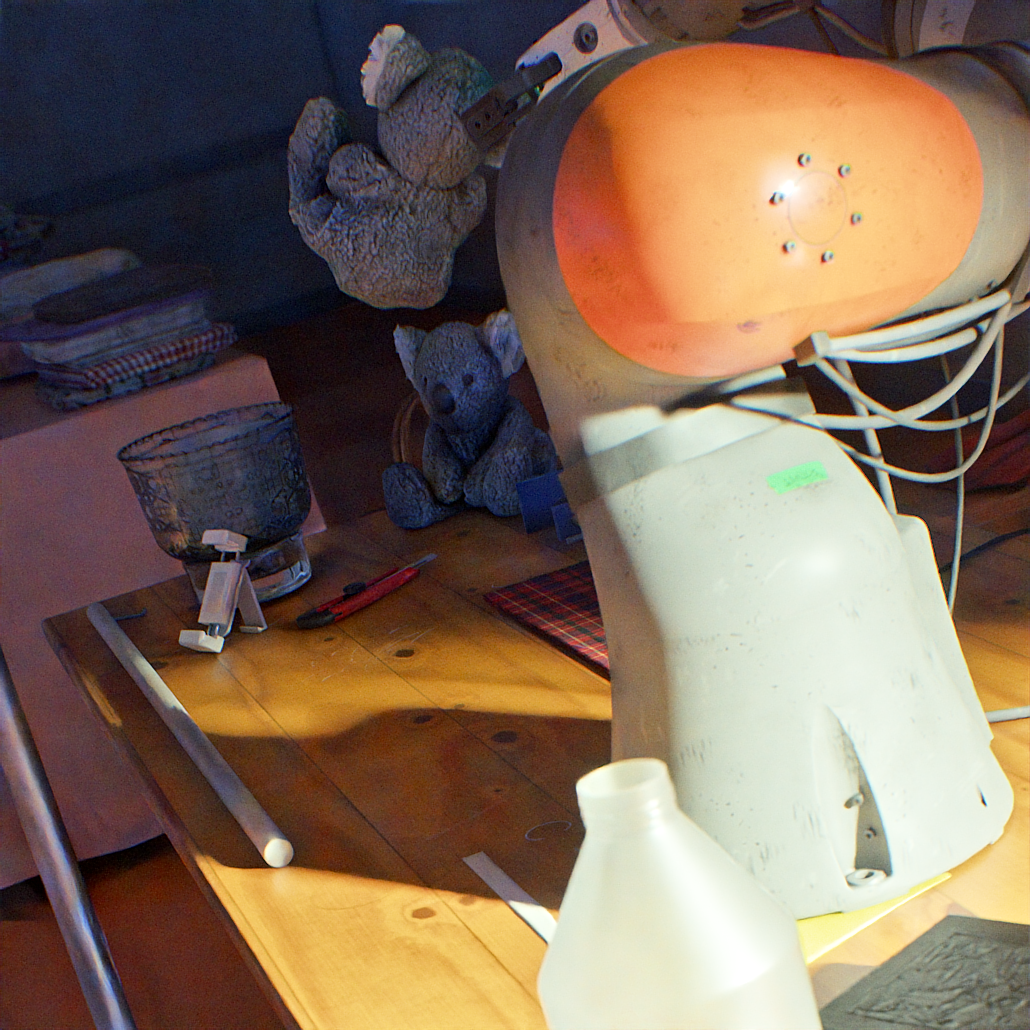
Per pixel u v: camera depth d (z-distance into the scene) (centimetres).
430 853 149.2
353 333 956.9
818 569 121.1
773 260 110.1
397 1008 128.1
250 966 143.1
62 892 291.6
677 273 110.7
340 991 132.2
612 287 113.4
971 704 139.8
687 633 122.7
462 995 127.5
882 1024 104.5
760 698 122.7
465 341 230.0
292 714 186.4
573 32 166.0
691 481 123.0
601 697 170.2
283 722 184.9
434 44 856.1
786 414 125.7
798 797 123.6
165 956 360.0
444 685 183.1
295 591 225.2
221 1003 337.0
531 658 183.9
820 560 121.1
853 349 118.8
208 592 212.0
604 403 124.0
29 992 360.4
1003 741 142.0
